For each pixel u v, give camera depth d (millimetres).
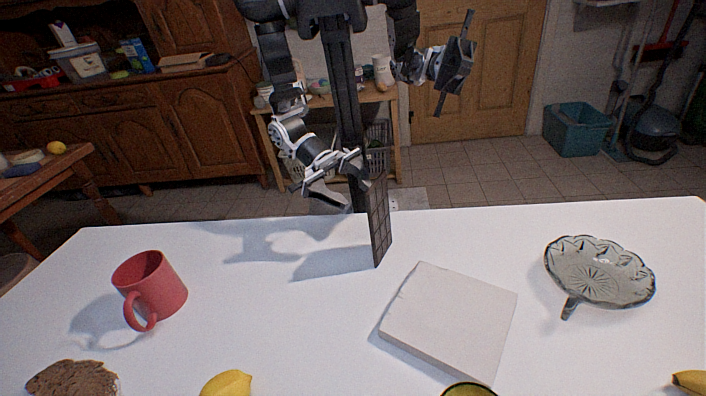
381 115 2374
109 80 1835
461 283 501
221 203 2191
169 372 475
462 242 608
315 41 2109
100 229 810
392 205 1143
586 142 2002
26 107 1975
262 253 658
